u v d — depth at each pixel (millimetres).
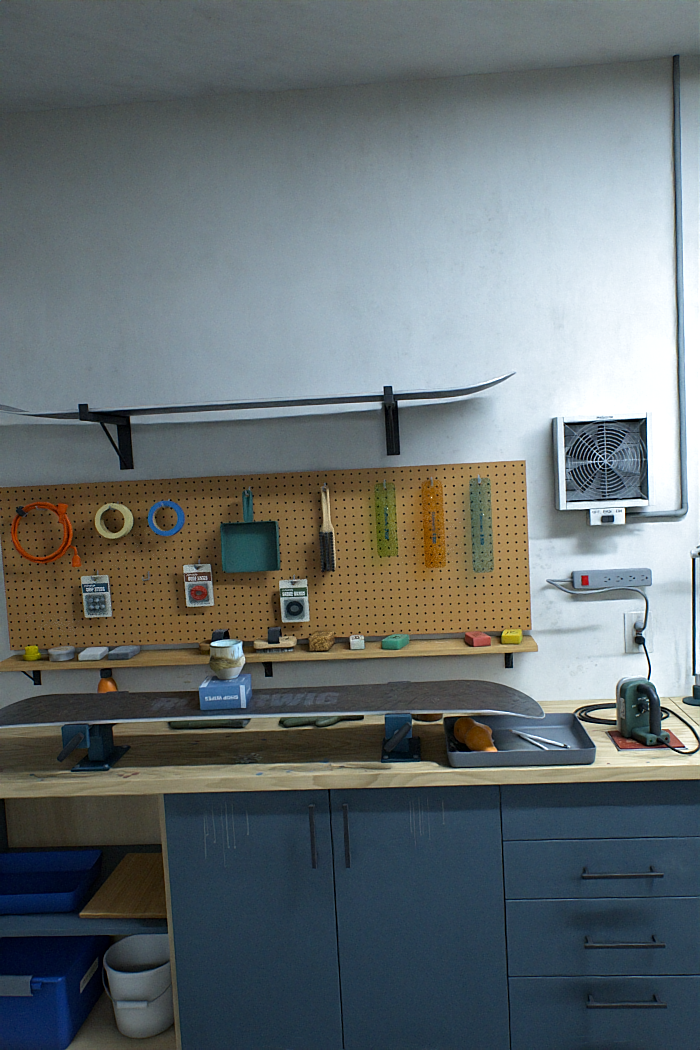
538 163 2523
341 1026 2209
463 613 2628
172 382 2648
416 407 2607
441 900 2162
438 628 2637
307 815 2166
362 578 2639
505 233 2546
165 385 2651
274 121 2561
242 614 2673
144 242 2617
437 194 2549
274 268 2599
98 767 2241
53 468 2696
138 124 2588
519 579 2608
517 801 2128
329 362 2612
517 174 2530
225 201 2591
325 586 2648
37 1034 2355
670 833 2110
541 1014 2171
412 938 2176
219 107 2568
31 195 2627
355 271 2584
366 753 2263
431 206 2553
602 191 2518
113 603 2696
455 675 2670
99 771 2234
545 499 2606
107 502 2670
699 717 2416
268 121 2562
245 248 2599
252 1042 2228
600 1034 2165
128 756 2340
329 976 2199
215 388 2641
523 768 2097
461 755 2110
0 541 2728
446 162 2540
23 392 2681
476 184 2539
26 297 2655
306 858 2176
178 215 2603
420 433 2613
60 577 2700
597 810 2117
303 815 2166
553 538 2614
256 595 2665
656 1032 2156
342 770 2148
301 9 2105
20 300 2657
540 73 2501
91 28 2143
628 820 2114
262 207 2585
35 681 2738
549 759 2099
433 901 2164
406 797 2145
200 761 2269
